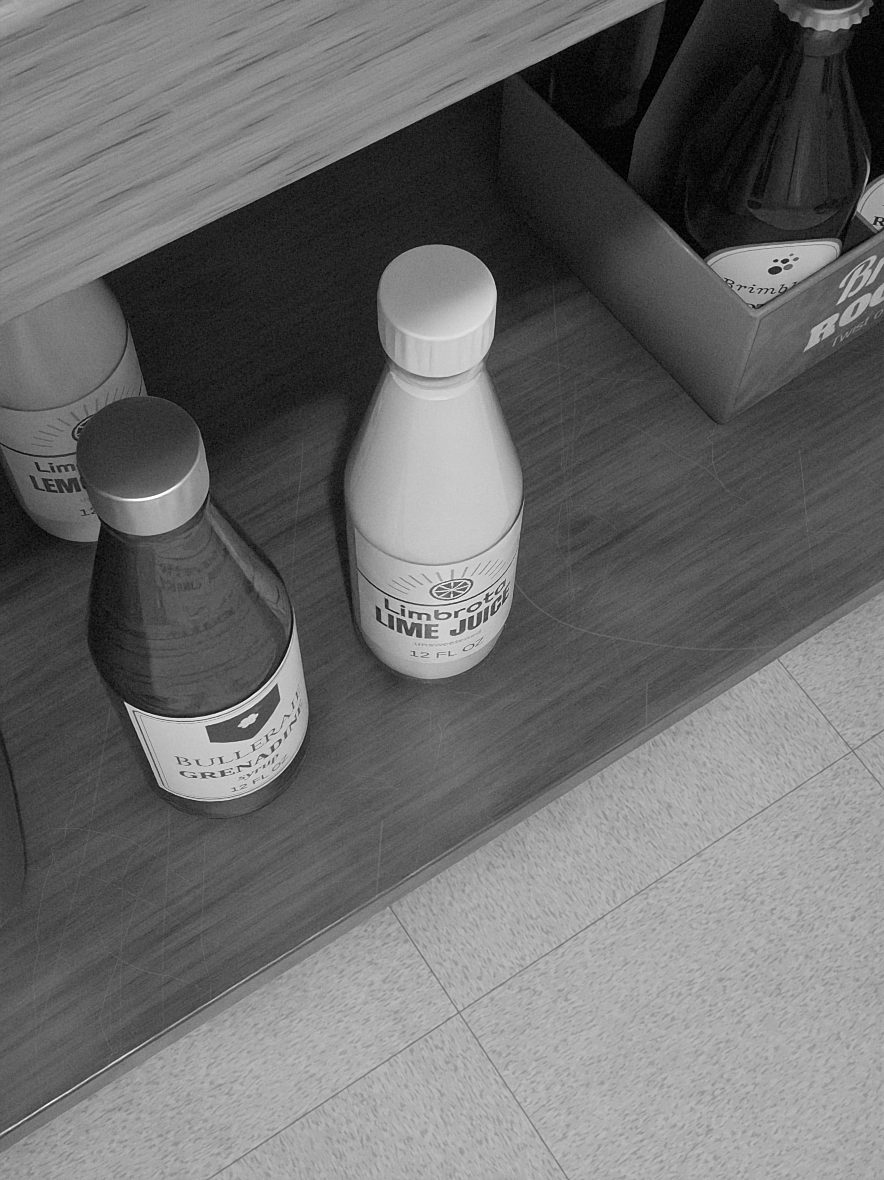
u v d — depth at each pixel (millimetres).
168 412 412
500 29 129
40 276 121
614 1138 933
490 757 590
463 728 594
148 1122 933
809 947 985
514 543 531
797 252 585
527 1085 946
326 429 651
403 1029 959
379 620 558
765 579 624
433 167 713
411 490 483
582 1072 949
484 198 705
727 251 591
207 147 120
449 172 711
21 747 588
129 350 548
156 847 572
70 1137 928
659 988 972
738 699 1057
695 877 1003
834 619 632
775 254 585
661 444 651
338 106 125
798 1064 954
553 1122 937
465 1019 962
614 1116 939
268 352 667
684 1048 957
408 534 498
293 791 582
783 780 1033
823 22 513
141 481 403
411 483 480
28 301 122
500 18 128
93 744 589
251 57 115
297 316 676
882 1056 956
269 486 639
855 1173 927
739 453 649
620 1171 925
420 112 132
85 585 618
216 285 682
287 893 566
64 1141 927
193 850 572
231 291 681
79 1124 932
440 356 430
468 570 516
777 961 981
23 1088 535
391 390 459
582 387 662
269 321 674
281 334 671
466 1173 923
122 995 549
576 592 620
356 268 687
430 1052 953
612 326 676
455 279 432
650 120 587
